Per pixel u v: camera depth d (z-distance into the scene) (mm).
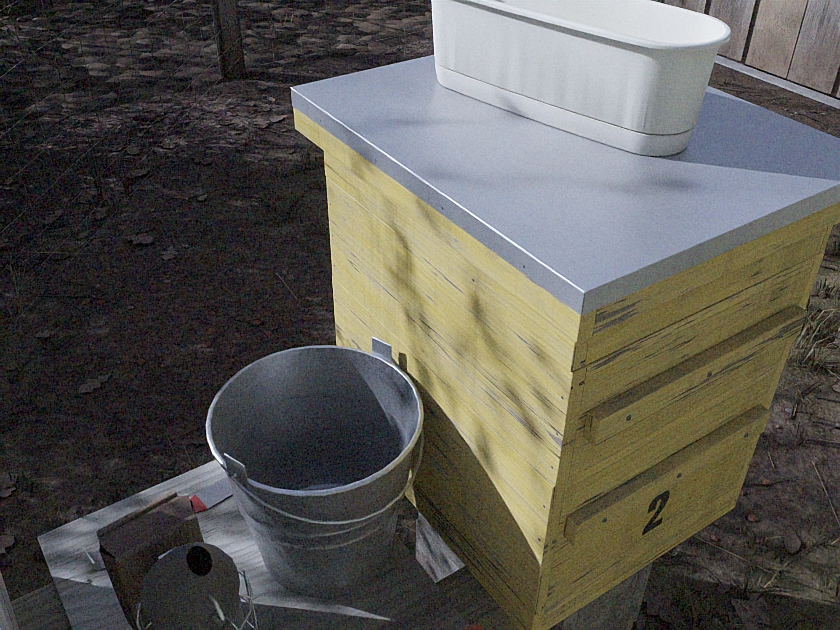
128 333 2413
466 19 1009
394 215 1031
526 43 962
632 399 899
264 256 2748
